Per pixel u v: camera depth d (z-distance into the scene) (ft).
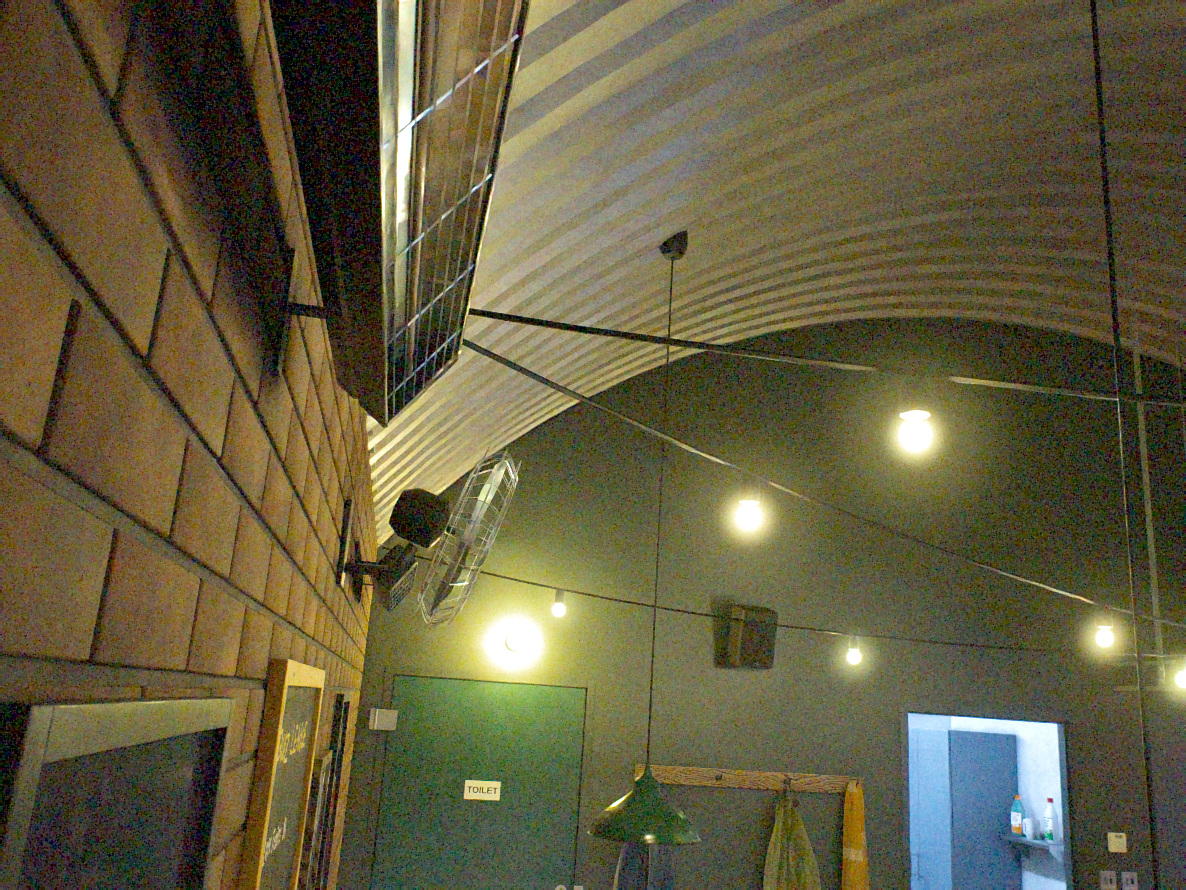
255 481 2.877
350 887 13.989
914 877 22.193
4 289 1.067
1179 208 14.067
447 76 1.862
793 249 13.175
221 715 2.360
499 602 15.342
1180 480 18.343
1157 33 10.012
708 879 14.982
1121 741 16.865
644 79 6.371
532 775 14.845
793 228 12.451
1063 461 17.945
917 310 17.899
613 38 5.256
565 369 13.511
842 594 16.495
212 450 2.259
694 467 16.508
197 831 2.406
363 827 14.205
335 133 1.700
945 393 17.795
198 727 2.090
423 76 1.707
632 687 15.438
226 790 3.002
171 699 1.824
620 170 7.674
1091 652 12.501
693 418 16.713
